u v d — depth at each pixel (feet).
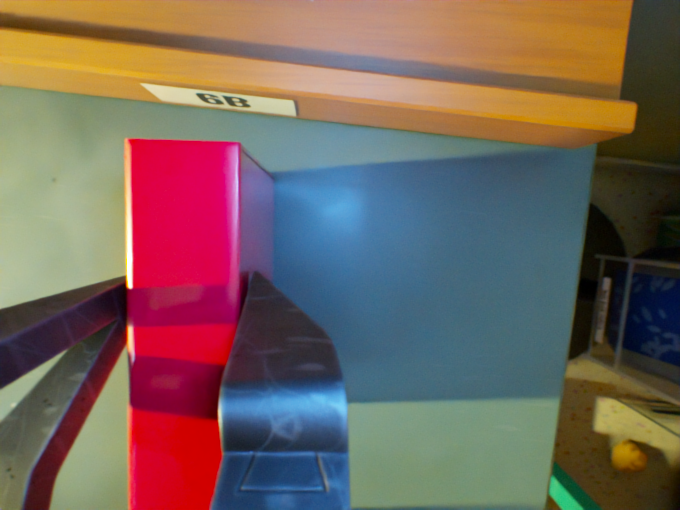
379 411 0.756
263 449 0.231
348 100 0.569
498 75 0.610
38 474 0.333
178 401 0.407
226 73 0.556
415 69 0.604
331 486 0.217
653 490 3.895
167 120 0.707
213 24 0.589
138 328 0.401
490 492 0.774
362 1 0.595
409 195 0.731
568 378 3.789
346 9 0.595
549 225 0.745
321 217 0.728
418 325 0.748
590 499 1.938
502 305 0.751
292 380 0.240
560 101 0.576
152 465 0.410
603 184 3.681
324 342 0.287
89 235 0.715
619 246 3.606
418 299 0.744
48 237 0.712
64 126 0.701
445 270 0.743
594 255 3.603
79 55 0.548
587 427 3.828
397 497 0.768
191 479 0.413
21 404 0.363
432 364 0.753
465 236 0.740
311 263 0.733
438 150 0.728
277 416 0.229
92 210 0.712
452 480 0.770
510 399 0.764
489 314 0.751
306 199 0.725
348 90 0.564
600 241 3.597
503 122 0.596
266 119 0.713
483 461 0.770
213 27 0.590
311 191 0.724
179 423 0.409
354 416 0.754
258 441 0.229
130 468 0.412
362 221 0.731
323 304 0.738
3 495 0.322
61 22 0.581
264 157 0.717
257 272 0.465
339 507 0.209
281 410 0.230
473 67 0.607
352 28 0.597
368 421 0.756
